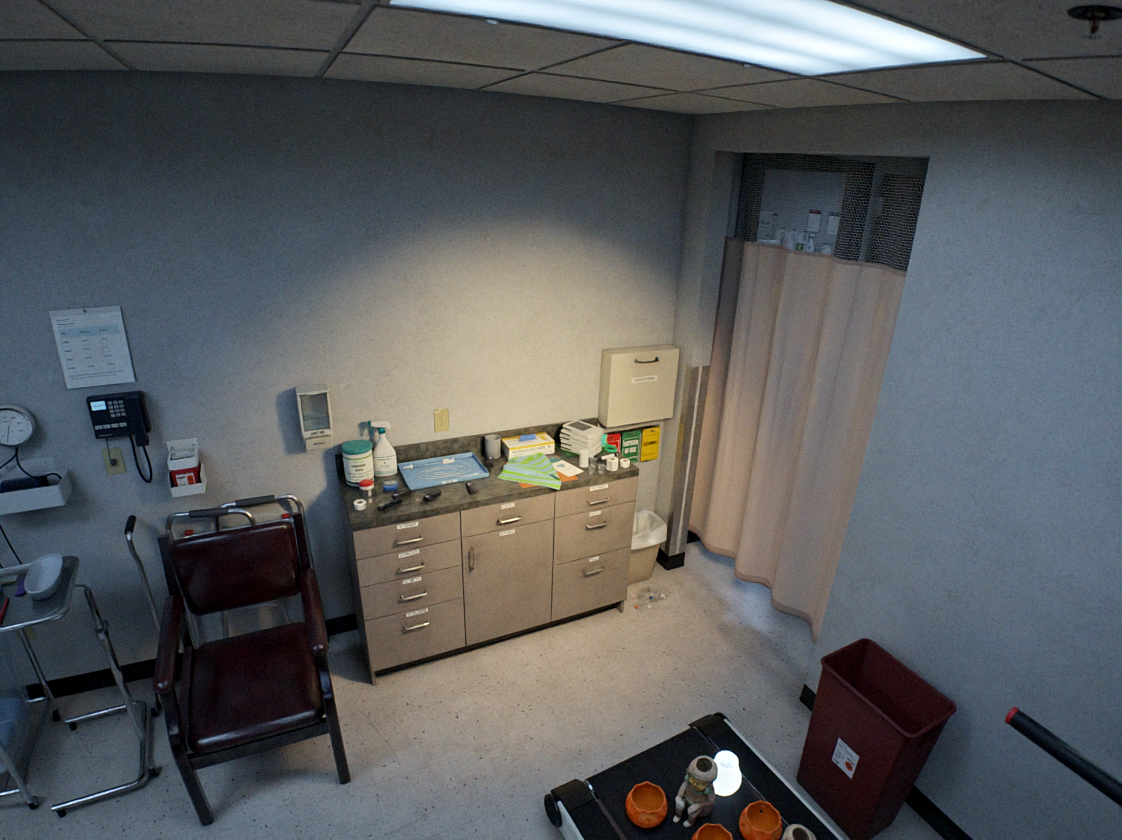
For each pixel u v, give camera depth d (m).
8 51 1.431
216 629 2.776
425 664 2.930
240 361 2.424
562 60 1.747
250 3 1.129
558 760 2.474
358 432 2.765
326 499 2.807
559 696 2.796
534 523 2.842
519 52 1.620
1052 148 1.587
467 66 1.874
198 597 2.371
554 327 3.033
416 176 2.482
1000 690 1.935
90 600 2.048
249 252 2.298
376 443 2.824
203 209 2.171
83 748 2.298
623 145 2.847
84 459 2.269
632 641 3.164
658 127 2.894
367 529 2.462
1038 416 1.740
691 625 3.300
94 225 2.022
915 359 2.092
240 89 2.084
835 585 2.561
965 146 1.812
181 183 2.106
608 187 2.892
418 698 2.732
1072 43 1.002
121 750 2.317
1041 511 1.763
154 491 2.438
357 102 2.279
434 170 2.506
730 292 3.445
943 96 1.744
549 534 2.907
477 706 2.713
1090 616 1.658
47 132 1.855
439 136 2.465
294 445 2.650
